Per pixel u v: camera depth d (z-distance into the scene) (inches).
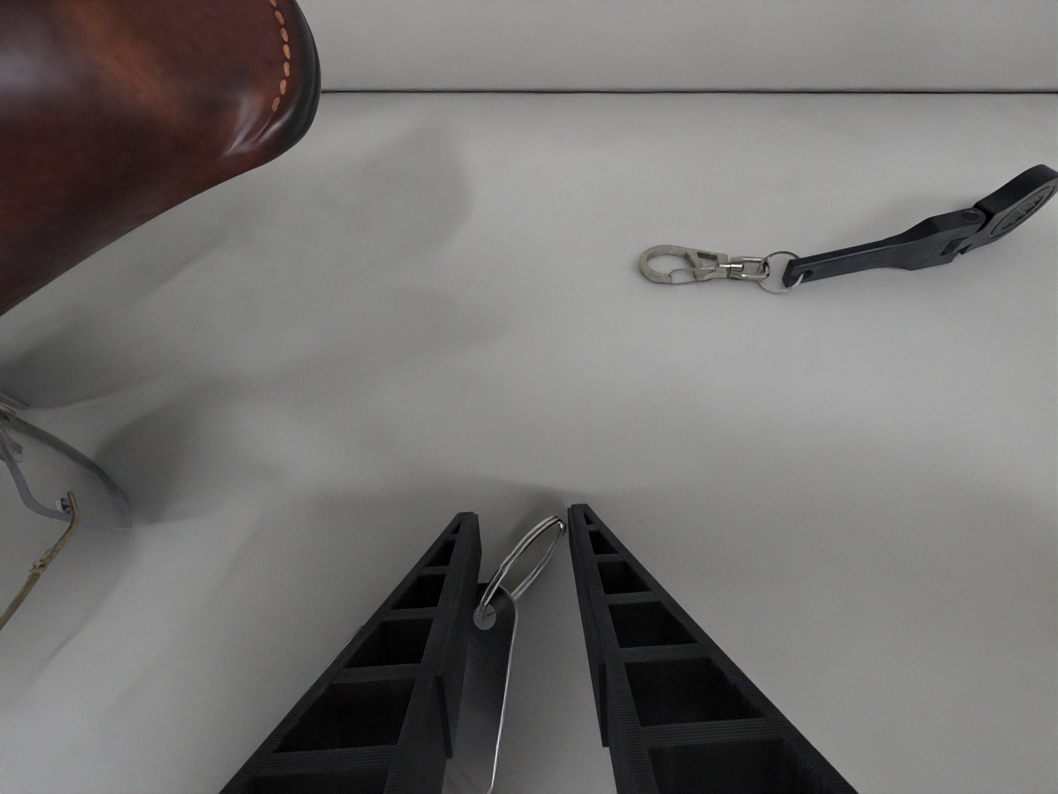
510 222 7.37
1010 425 4.91
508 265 6.93
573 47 8.13
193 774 4.33
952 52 7.01
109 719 4.64
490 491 5.28
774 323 5.87
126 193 3.42
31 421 6.64
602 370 5.86
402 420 5.87
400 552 5.08
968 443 4.87
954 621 4.15
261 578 5.13
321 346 6.63
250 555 5.27
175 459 6.02
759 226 6.68
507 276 6.83
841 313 5.82
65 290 7.95
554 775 3.99
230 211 8.44
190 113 3.39
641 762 2.05
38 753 4.57
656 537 4.82
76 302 7.77
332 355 6.53
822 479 4.89
